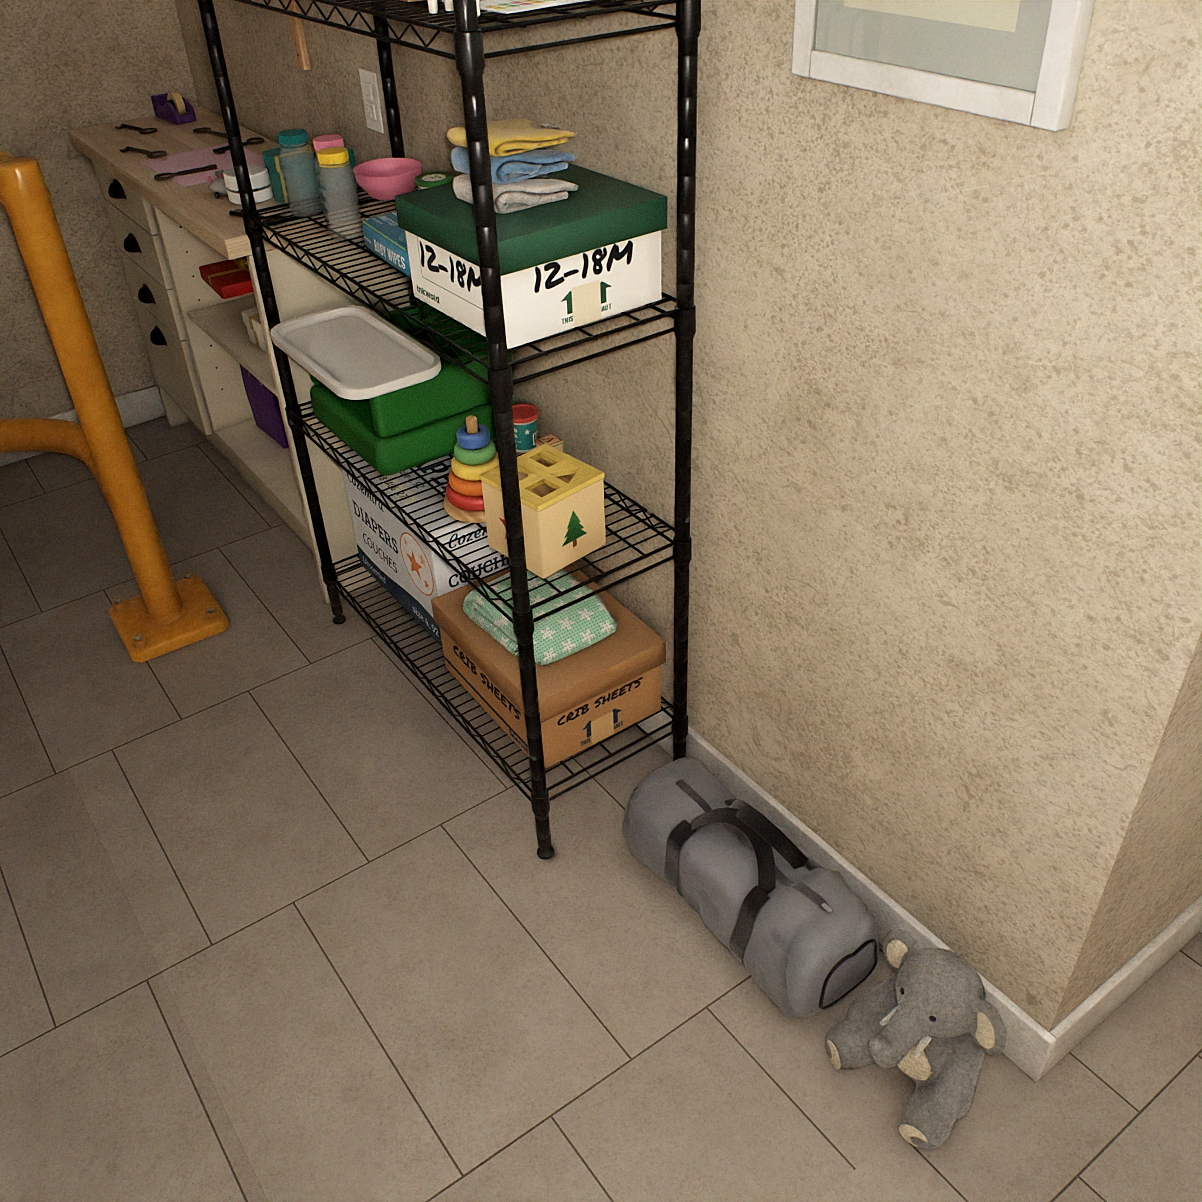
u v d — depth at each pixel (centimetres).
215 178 232.7
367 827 207.5
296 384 233.0
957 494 133.4
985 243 116.7
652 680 201.7
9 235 299.9
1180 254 100.0
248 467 287.2
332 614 261.9
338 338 206.7
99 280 319.5
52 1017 176.6
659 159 155.5
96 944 187.9
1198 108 93.8
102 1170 156.2
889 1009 161.7
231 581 274.4
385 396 191.7
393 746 224.9
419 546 213.5
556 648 192.2
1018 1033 160.8
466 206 150.6
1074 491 119.4
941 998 149.3
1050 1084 161.9
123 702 238.7
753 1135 157.5
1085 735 131.0
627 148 160.5
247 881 198.0
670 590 198.1
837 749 174.1
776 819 195.0
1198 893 173.3
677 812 186.1
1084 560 121.7
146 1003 178.3
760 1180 152.3
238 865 201.0
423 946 185.6
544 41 167.1
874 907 179.8
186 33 298.4
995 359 121.4
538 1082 165.2
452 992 178.3
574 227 144.2
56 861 203.1
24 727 233.3
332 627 257.8
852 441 145.0
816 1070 165.2
